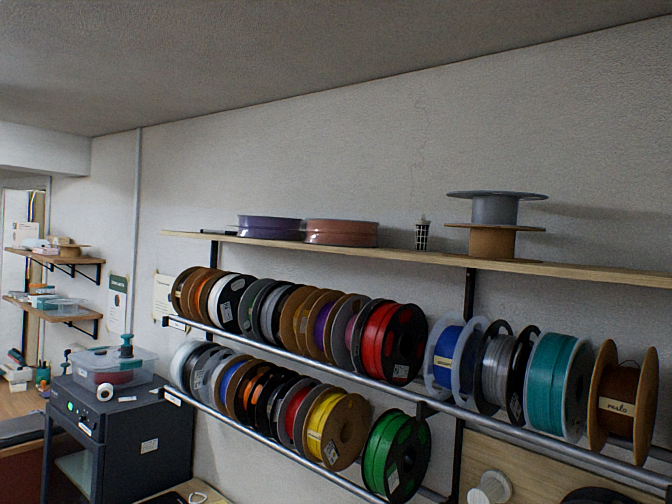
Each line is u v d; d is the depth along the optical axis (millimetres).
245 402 1422
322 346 1221
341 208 1439
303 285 1380
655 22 915
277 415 1315
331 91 1476
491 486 1033
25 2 1033
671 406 888
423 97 1252
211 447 1877
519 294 1074
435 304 1217
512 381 879
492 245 941
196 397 1588
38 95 1837
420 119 1257
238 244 1785
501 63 1113
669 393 890
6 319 3940
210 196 1915
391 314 1087
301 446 1260
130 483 1746
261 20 1030
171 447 1858
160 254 2180
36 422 2178
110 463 1686
